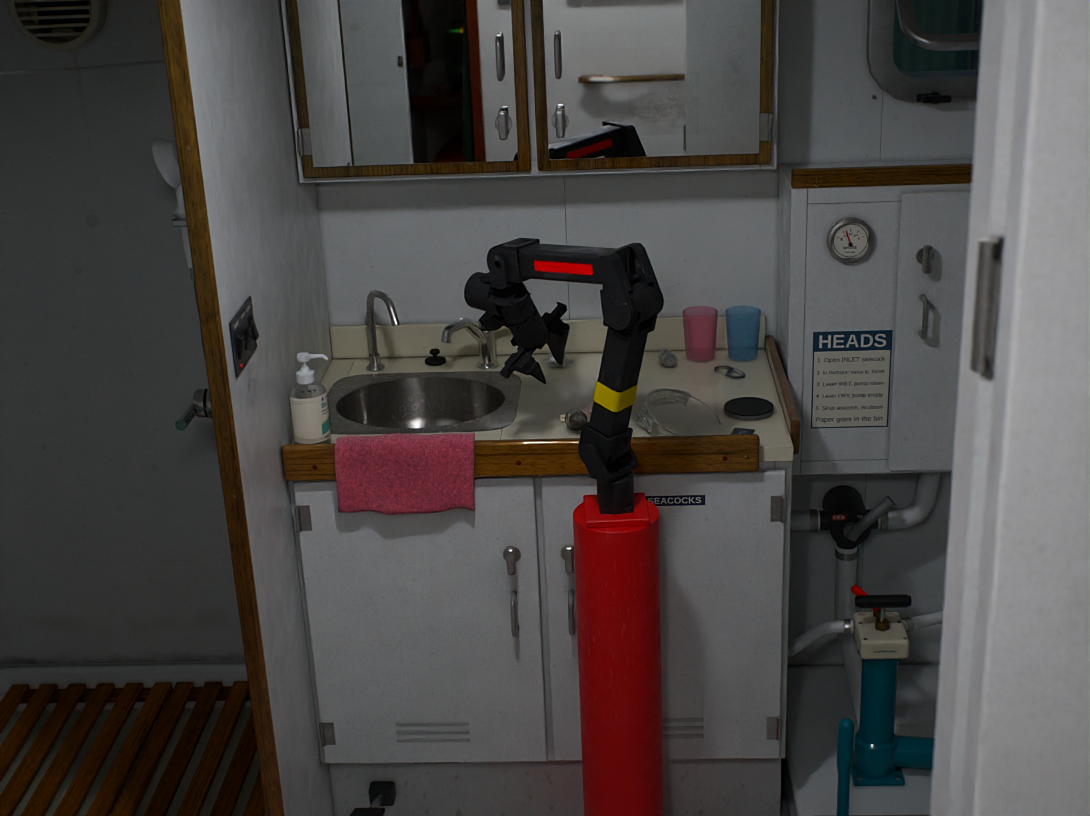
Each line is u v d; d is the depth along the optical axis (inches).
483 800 116.89
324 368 118.29
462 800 116.96
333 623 107.85
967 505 36.72
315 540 105.39
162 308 120.95
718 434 103.80
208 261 85.78
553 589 106.18
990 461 34.41
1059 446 32.94
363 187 116.61
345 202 117.11
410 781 116.47
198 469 126.23
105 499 127.60
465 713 110.25
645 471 101.64
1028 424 32.81
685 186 115.67
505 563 105.44
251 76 96.73
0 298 121.12
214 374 88.37
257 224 97.42
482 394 115.48
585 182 115.84
